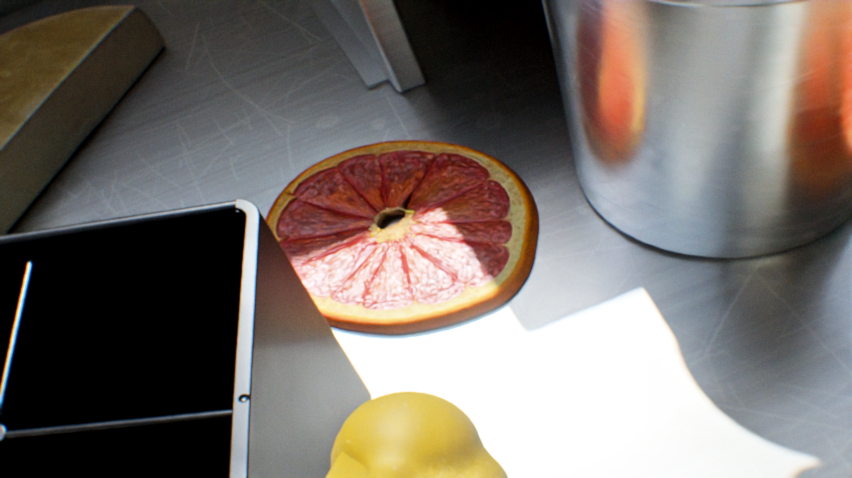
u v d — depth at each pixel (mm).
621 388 264
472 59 357
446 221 306
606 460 252
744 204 251
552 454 256
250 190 338
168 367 256
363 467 118
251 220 189
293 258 308
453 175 317
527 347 277
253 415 164
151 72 390
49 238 200
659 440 252
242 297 178
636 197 267
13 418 184
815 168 239
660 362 266
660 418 256
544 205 308
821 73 203
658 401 259
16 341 191
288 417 185
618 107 232
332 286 298
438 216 307
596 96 236
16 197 347
